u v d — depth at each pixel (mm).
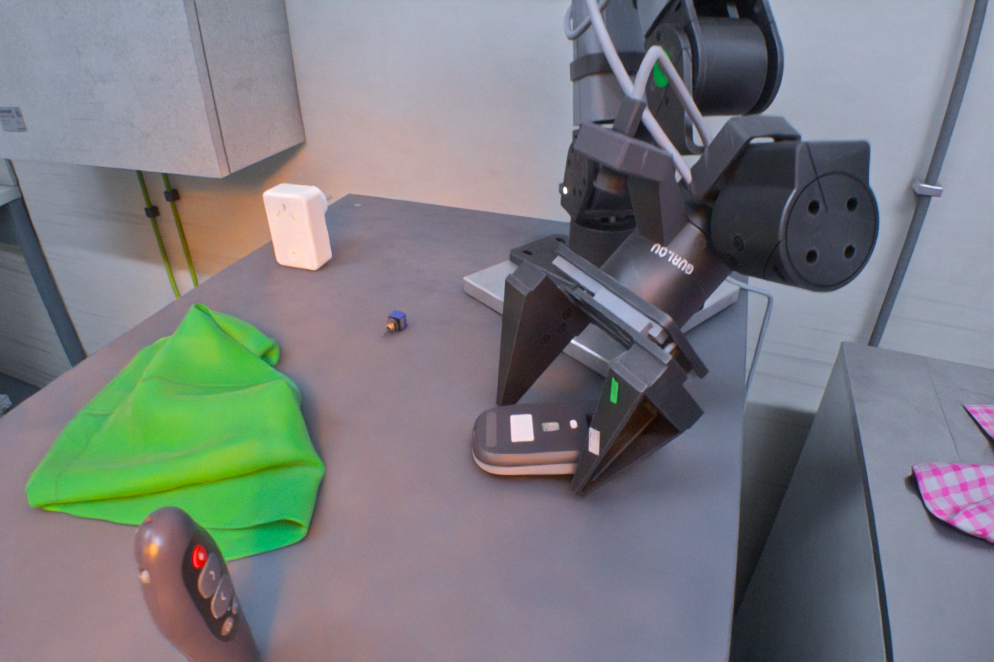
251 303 569
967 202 645
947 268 690
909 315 737
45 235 1303
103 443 398
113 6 684
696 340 513
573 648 284
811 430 717
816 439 683
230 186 1022
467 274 619
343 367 480
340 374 472
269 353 482
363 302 570
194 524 217
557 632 291
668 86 329
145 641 280
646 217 333
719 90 319
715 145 299
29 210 1278
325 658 278
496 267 591
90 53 735
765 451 924
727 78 316
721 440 407
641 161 282
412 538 340
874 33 595
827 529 562
